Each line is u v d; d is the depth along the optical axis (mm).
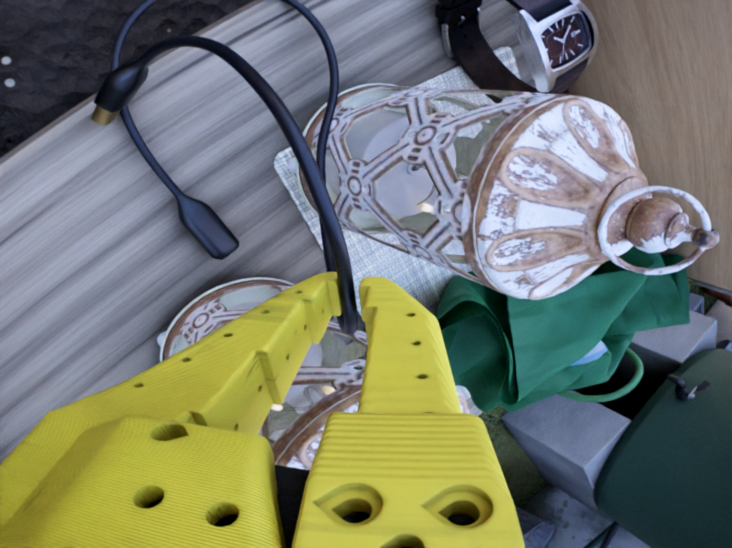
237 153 202
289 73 200
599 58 245
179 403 78
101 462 53
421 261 276
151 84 174
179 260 207
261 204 217
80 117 167
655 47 216
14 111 223
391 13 212
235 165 204
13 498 57
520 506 1892
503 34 248
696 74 211
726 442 1107
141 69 142
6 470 61
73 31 225
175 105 182
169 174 191
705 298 2099
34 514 51
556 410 1426
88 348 199
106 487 50
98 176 177
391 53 220
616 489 1288
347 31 205
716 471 1087
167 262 204
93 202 180
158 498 52
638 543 1606
